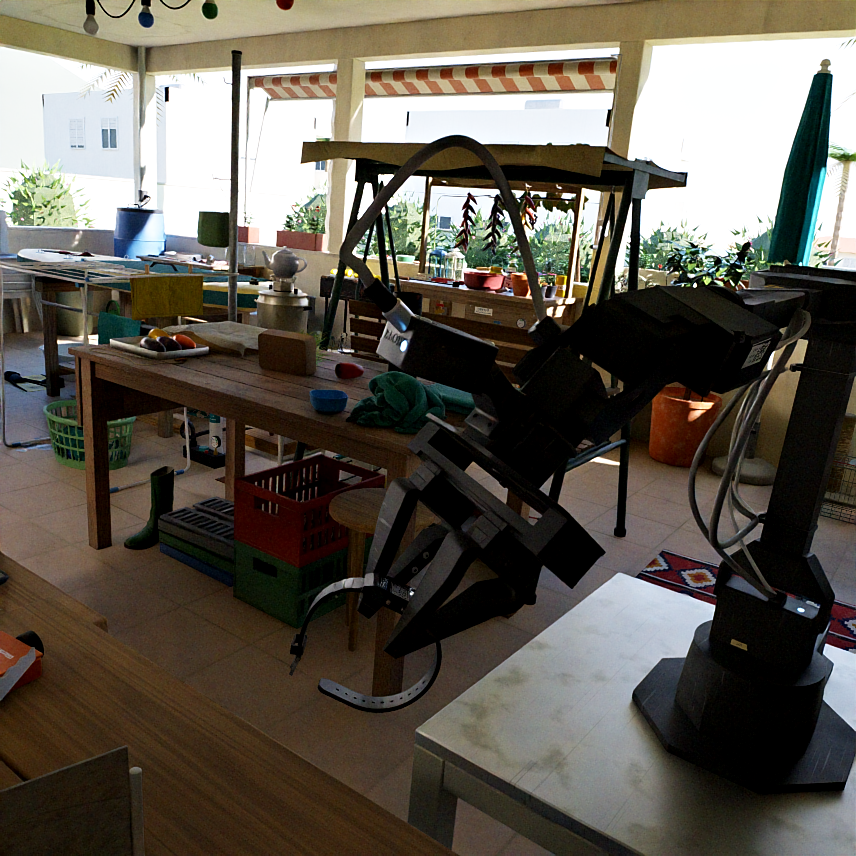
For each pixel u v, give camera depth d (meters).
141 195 7.425
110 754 0.228
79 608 0.911
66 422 3.536
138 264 4.572
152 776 0.547
